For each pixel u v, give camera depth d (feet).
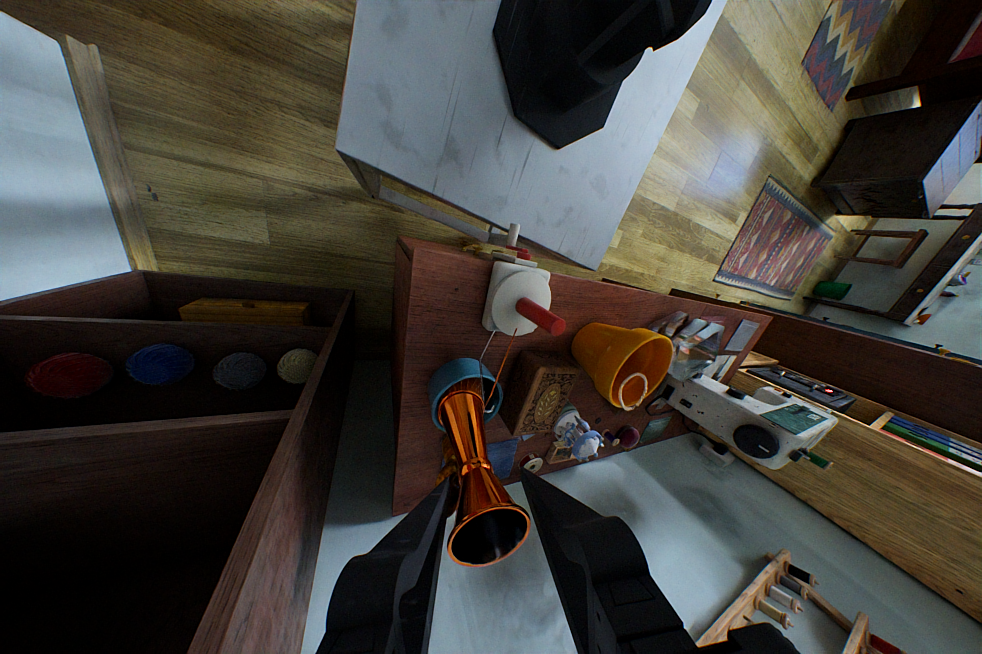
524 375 1.355
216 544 1.219
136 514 1.003
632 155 1.381
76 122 1.673
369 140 0.914
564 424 1.675
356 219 2.794
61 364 1.307
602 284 1.460
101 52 1.711
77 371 1.339
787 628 1.424
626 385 1.487
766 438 1.655
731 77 3.920
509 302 1.100
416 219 3.039
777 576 1.704
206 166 2.167
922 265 7.954
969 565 1.820
